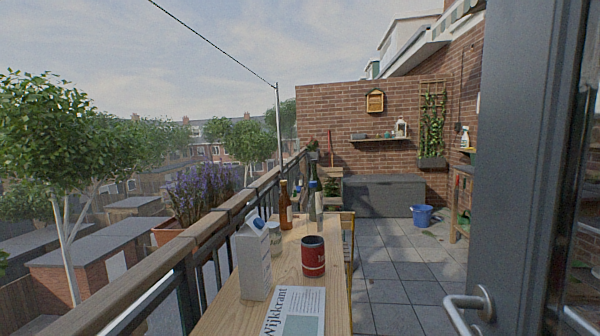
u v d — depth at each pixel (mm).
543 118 260
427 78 3560
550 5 247
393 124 3737
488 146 356
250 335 545
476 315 399
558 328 280
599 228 1219
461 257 2412
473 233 402
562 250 281
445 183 3789
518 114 295
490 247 357
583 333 311
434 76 3543
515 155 301
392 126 3744
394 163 3839
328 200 2959
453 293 1915
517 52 294
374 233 3052
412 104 3650
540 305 279
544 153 261
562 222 276
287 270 789
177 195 860
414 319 1683
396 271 2249
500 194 332
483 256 375
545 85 256
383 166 3870
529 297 289
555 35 244
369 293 1967
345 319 575
